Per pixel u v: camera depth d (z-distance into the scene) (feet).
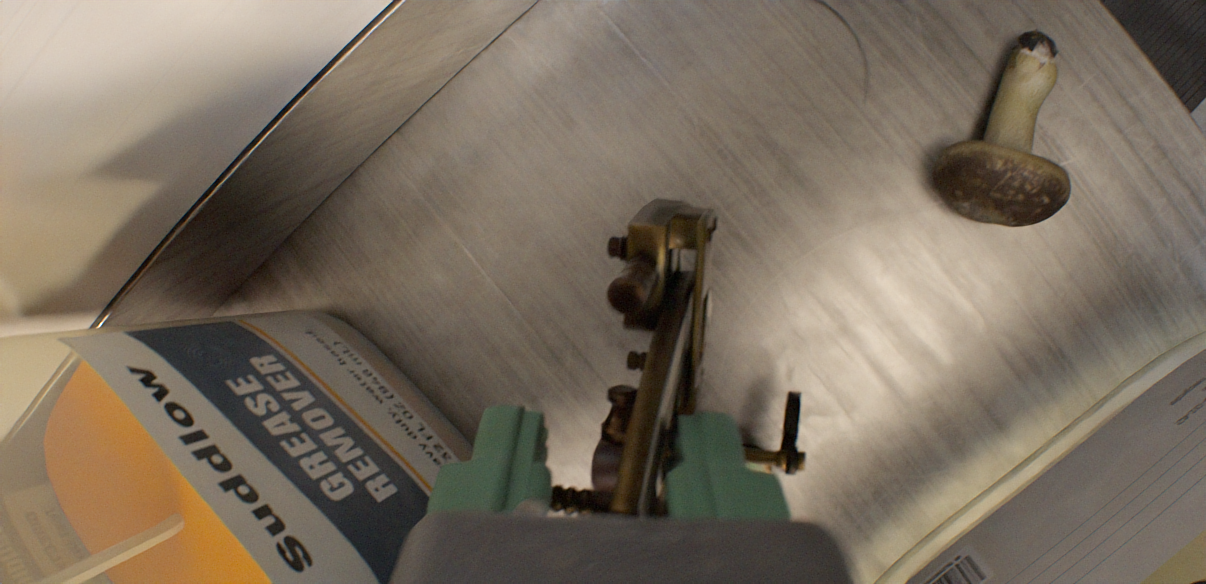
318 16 0.600
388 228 0.875
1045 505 0.638
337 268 0.887
